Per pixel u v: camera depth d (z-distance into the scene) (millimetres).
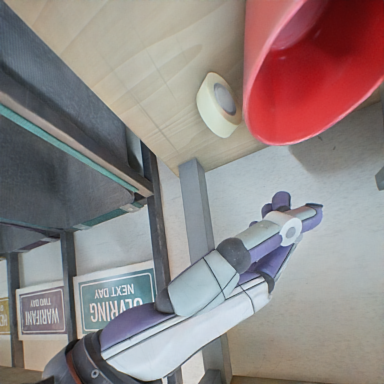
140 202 386
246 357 324
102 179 407
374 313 253
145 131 236
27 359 630
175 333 81
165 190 400
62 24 135
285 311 299
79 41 146
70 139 213
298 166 293
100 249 484
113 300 422
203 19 143
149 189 347
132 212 417
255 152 322
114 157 273
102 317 437
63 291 502
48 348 578
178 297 84
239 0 135
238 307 90
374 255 253
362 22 123
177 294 85
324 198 278
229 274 85
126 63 164
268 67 163
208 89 168
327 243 276
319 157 282
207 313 86
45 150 447
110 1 128
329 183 276
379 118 253
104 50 153
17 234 564
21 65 195
